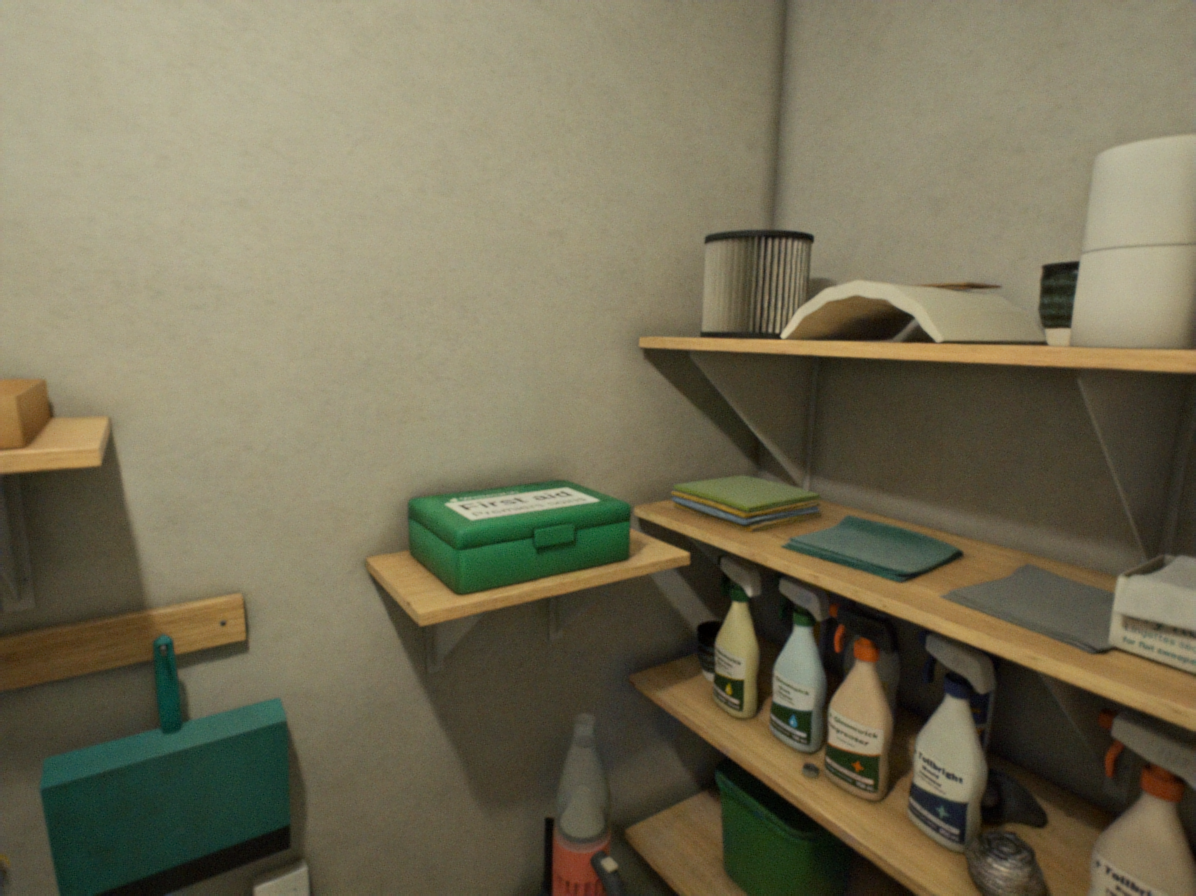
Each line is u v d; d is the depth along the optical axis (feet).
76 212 2.384
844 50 3.803
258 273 2.733
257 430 2.821
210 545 2.790
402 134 2.962
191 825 2.714
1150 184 2.085
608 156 3.564
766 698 3.905
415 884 3.598
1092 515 2.981
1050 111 2.988
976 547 3.282
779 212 4.276
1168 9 2.627
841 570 2.919
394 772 3.425
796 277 3.407
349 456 3.051
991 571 2.945
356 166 2.877
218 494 2.777
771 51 4.087
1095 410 2.202
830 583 2.833
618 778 4.323
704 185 3.958
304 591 3.033
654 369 3.964
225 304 2.685
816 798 3.066
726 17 3.857
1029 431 3.166
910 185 3.548
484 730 3.691
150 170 2.483
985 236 3.258
